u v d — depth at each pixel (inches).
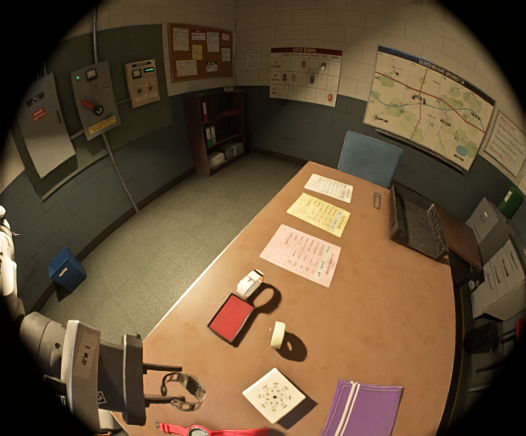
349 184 30.96
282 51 60.04
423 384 7.43
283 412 7.46
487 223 36.44
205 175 87.77
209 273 17.22
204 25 45.14
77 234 40.62
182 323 13.09
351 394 8.62
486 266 31.17
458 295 37.51
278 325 12.11
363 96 58.51
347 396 8.54
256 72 74.00
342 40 45.31
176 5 28.29
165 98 54.06
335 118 72.22
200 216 65.05
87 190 41.02
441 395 5.58
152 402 3.84
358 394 8.50
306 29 47.93
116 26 18.40
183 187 79.61
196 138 73.72
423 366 8.84
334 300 15.38
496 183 35.78
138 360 4.74
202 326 13.16
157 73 44.43
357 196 28.21
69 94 20.26
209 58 59.60
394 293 15.38
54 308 26.25
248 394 8.49
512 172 25.65
